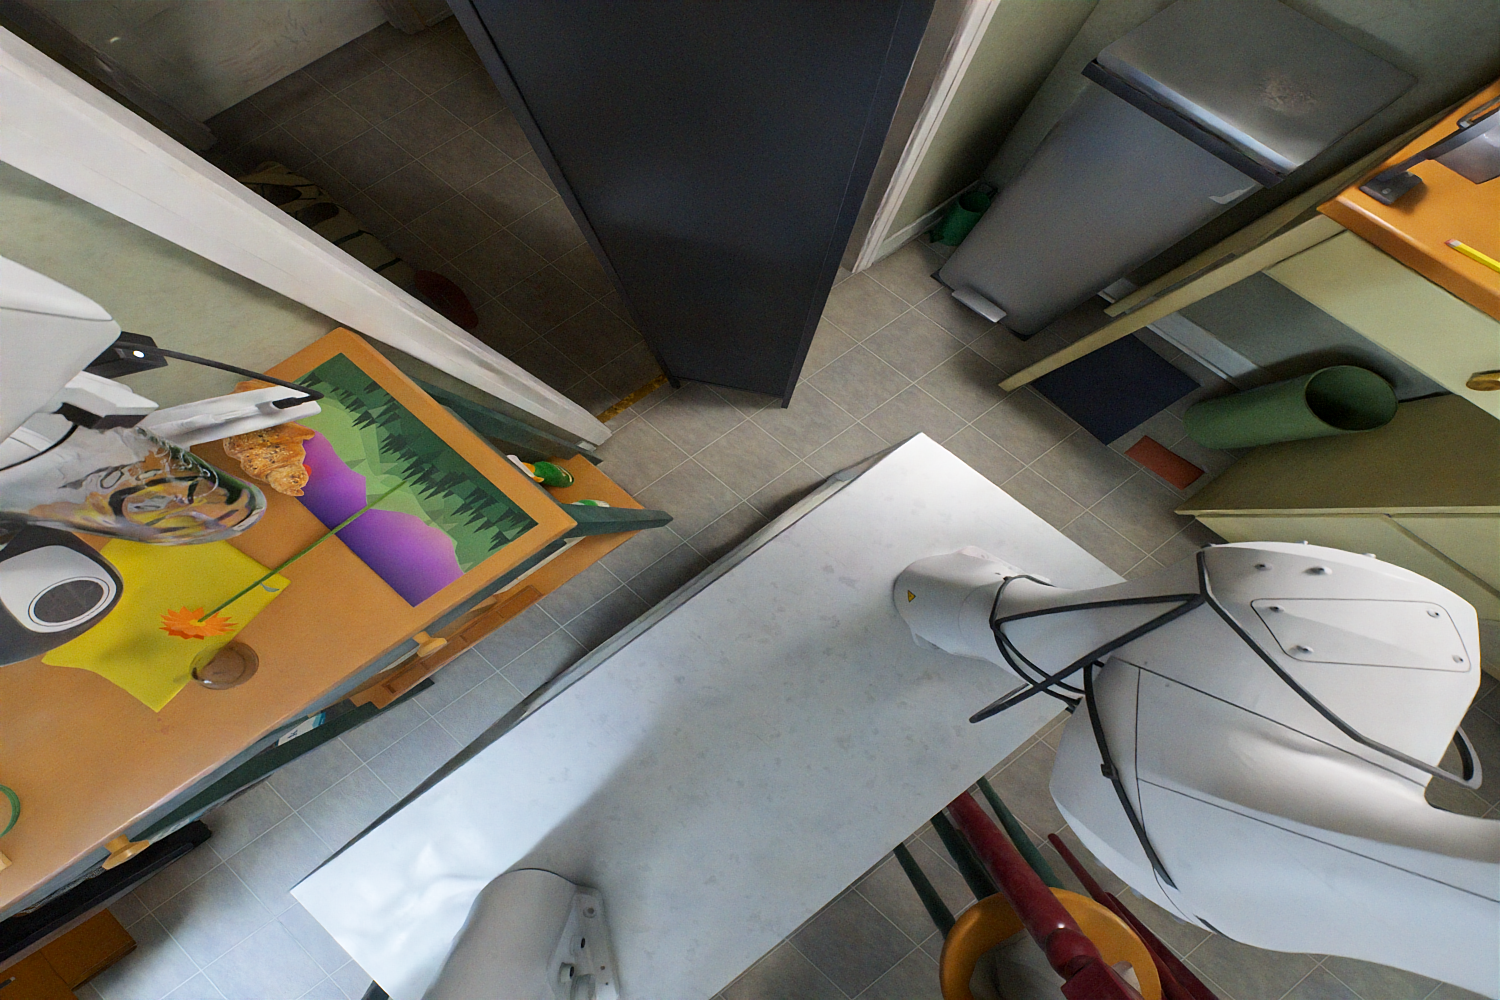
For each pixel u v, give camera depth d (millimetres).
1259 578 221
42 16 1060
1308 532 934
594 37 322
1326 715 178
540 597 1007
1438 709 178
